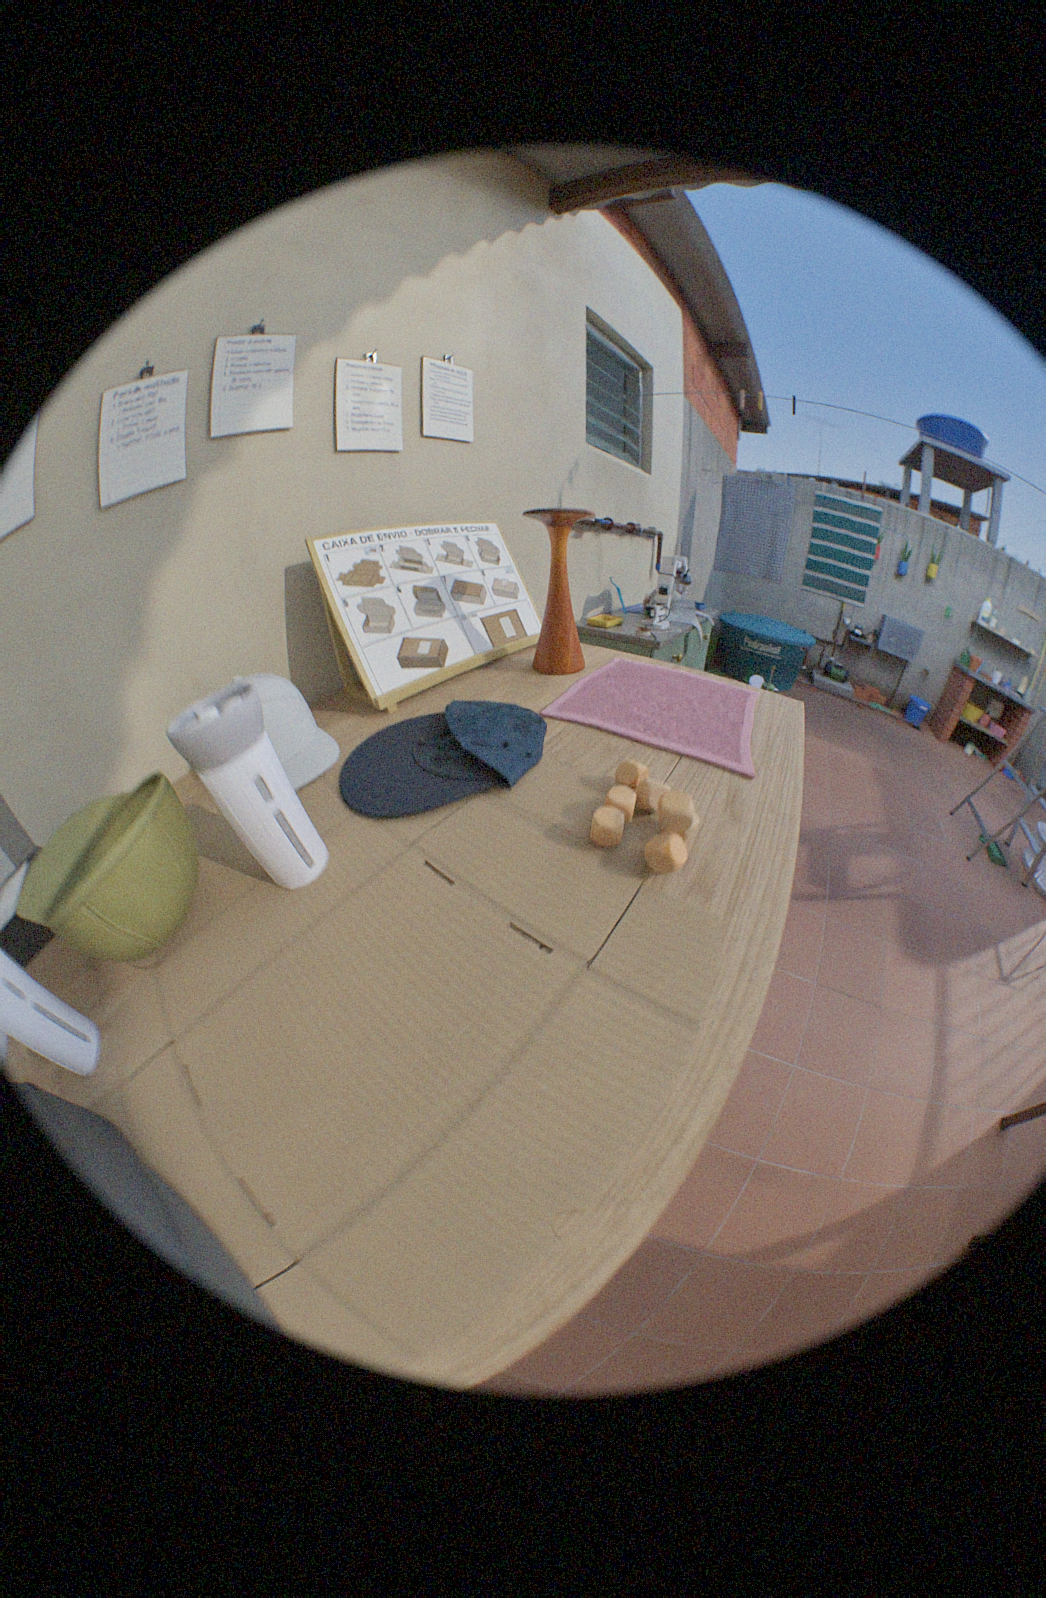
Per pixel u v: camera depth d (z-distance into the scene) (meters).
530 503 0.780
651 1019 0.167
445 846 0.278
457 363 0.398
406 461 0.471
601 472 0.948
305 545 0.412
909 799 1.540
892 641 2.315
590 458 0.873
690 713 0.472
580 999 0.180
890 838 1.306
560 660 0.581
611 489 1.034
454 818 0.305
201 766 0.146
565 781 0.349
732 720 0.458
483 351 0.413
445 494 0.580
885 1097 0.446
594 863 0.266
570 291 0.394
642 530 1.248
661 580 1.087
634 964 0.198
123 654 0.223
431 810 0.313
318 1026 0.147
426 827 0.295
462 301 0.282
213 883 0.216
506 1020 0.168
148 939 0.120
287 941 0.190
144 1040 0.084
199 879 0.216
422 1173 0.089
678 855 0.244
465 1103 0.126
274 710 0.332
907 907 0.978
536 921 0.224
